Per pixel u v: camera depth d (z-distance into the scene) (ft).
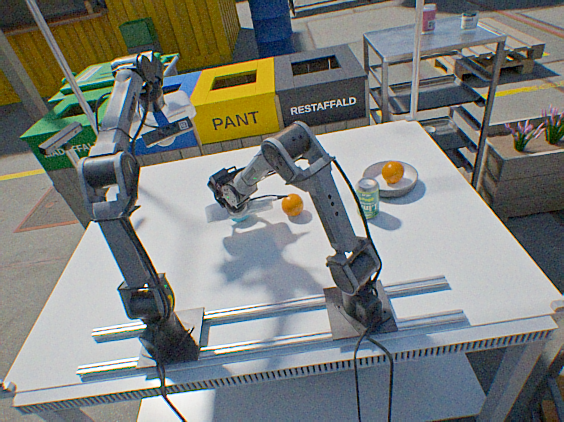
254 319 2.809
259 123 5.291
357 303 2.420
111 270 3.528
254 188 2.818
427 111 11.059
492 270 2.788
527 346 2.753
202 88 5.575
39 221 9.896
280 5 16.182
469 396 4.037
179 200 4.287
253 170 2.471
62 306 3.261
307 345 2.564
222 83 6.433
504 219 6.993
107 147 2.120
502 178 6.384
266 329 2.722
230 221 3.812
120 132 2.202
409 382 4.265
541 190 6.576
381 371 4.422
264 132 5.383
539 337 2.450
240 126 5.312
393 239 3.218
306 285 2.982
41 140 5.353
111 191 4.725
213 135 5.389
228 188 2.843
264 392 4.463
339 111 5.211
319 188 2.069
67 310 3.212
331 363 2.489
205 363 2.587
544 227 6.742
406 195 3.658
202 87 5.613
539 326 2.394
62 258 8.461
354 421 4.040
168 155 5.569
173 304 2.499
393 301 2.724
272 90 4.999
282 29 16.770
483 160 6.869
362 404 4.165
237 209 3.113
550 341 5.106
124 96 2.354
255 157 2.380
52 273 8.100
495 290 2.649
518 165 6.222
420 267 2.928
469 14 4.921
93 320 3.072
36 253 8.785
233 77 6.373
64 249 8.720
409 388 4.213
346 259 2.276
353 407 4.156
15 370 2.808
